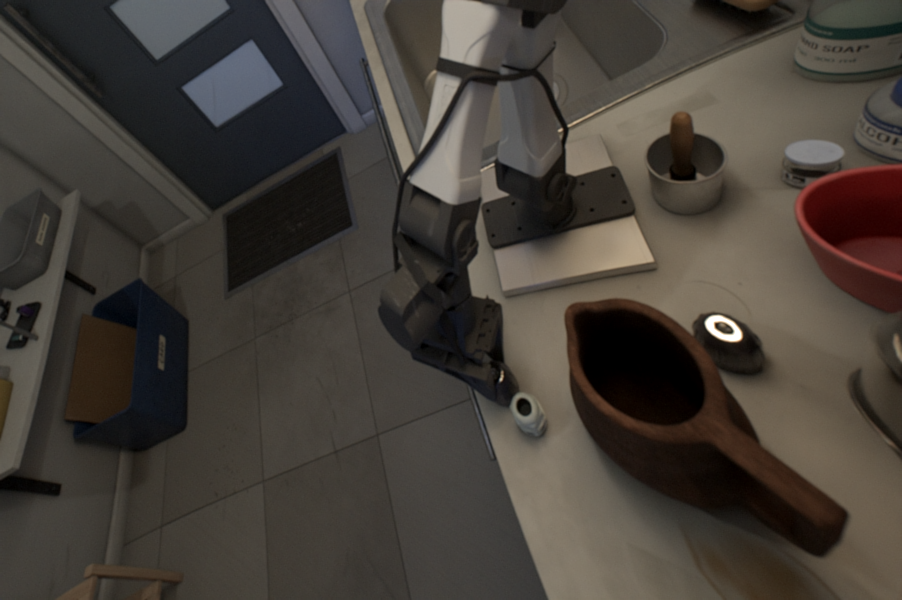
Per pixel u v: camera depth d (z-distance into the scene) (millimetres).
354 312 1927
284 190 2441
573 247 747
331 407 1794
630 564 598
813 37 709
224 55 2061
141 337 2002
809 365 618
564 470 648
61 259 1813
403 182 586
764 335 636
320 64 2100
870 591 561
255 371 2029
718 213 705
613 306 544
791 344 628
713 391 490
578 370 532
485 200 854
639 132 802
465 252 566
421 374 1689
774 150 719
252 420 1930
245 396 1997
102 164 2304
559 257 750
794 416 605
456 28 521
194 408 2094
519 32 562
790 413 607
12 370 1636
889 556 566
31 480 1757
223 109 2252
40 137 2162
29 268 1777
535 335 733
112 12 1884
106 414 2000
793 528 515
